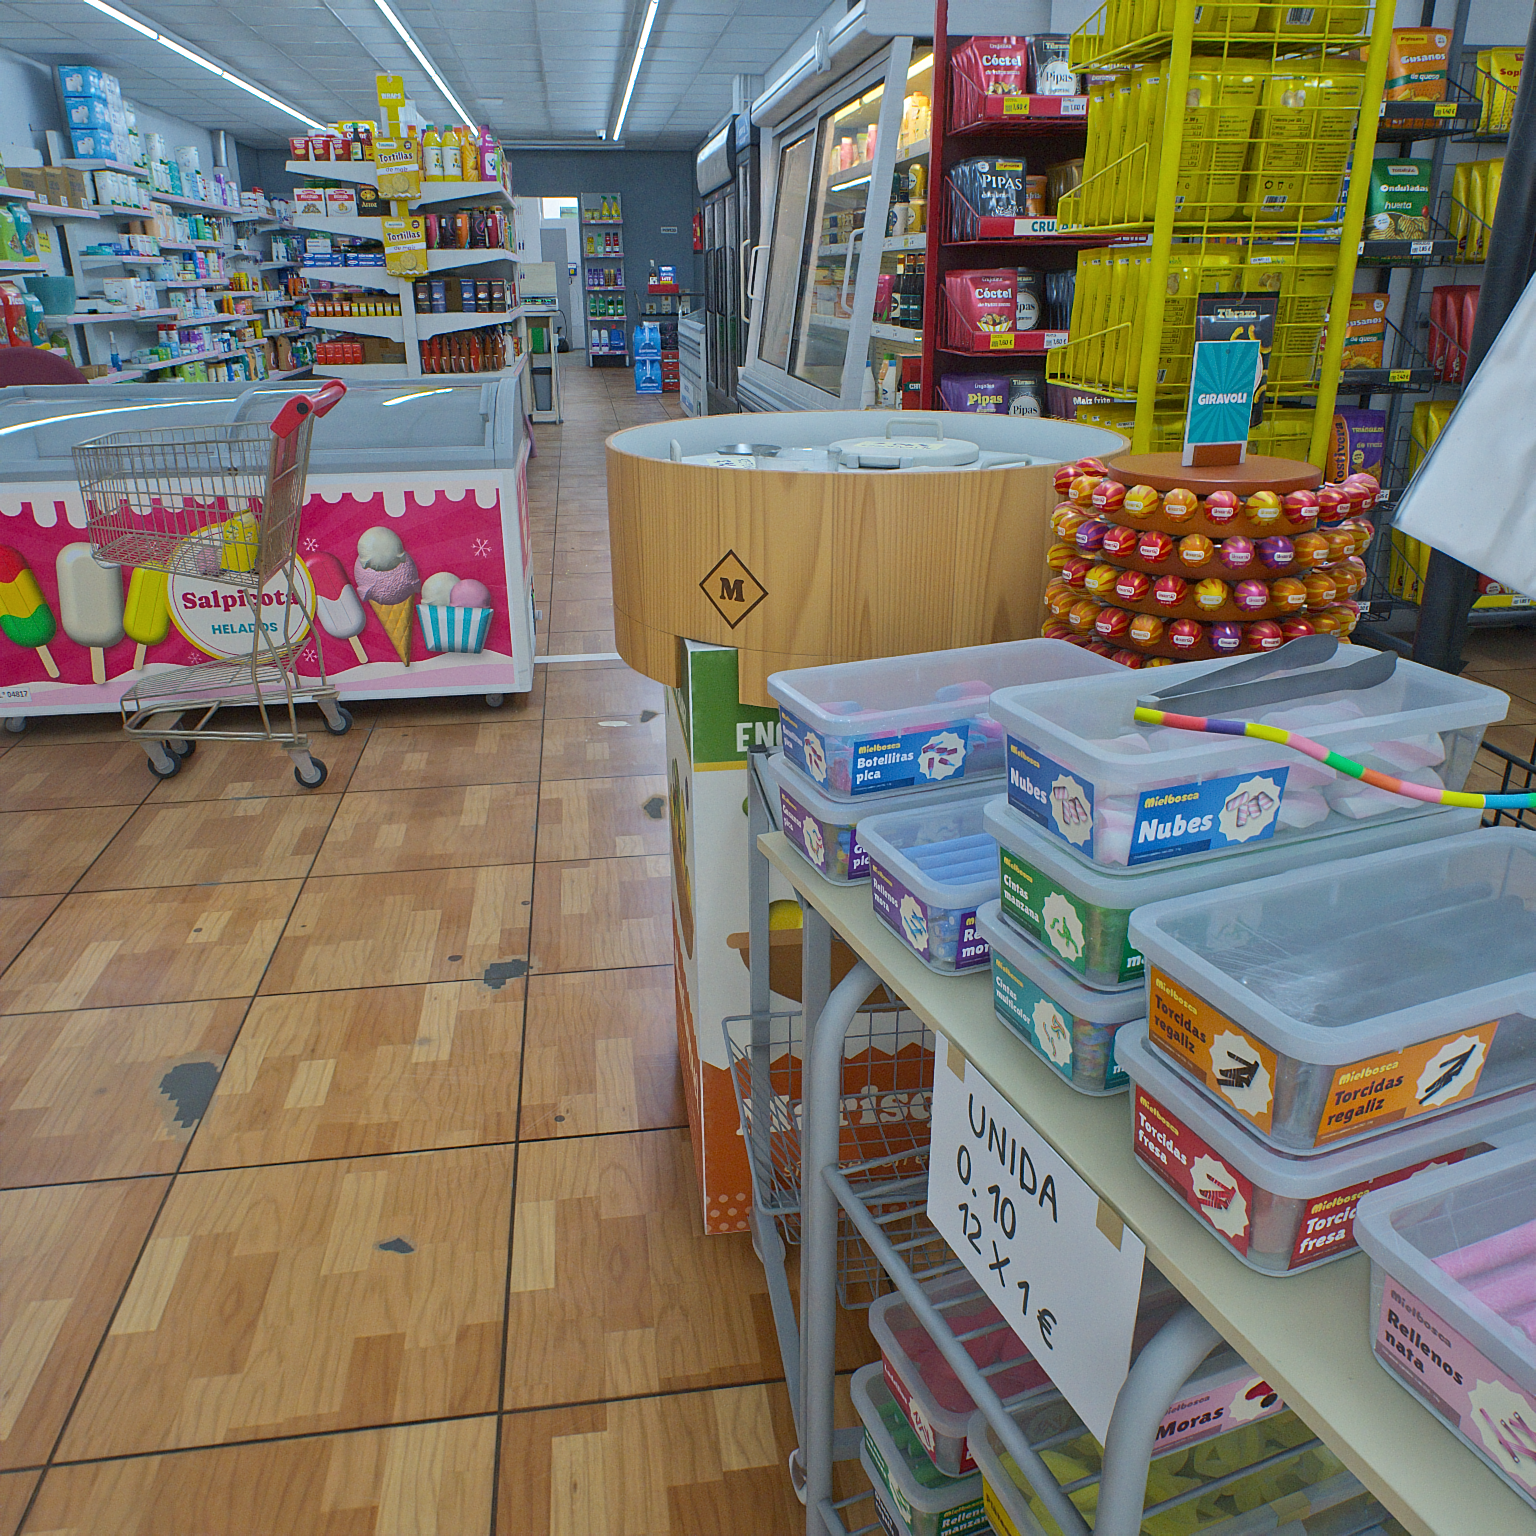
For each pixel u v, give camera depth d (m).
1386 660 0.729
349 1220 1.600
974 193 3.053
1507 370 0.652
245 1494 1.241
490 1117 1.794
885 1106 1.535
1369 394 3.792
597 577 5.003
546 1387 1.357
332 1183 1.666
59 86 9.349
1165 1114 0.612
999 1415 0.728
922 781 0.934
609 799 2.880
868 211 3.779
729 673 1.307
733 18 7.779
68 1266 1.529
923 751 0.923
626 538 1.375
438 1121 1.786
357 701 3.560
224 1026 2.018
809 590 1.237
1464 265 3.516
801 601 1.243
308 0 7.198
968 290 3.115
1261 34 1.683
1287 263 1.802
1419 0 3.456
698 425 1.664
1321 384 1.845
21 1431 1.311
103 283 9.323
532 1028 2.005
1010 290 3.124
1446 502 0.672
